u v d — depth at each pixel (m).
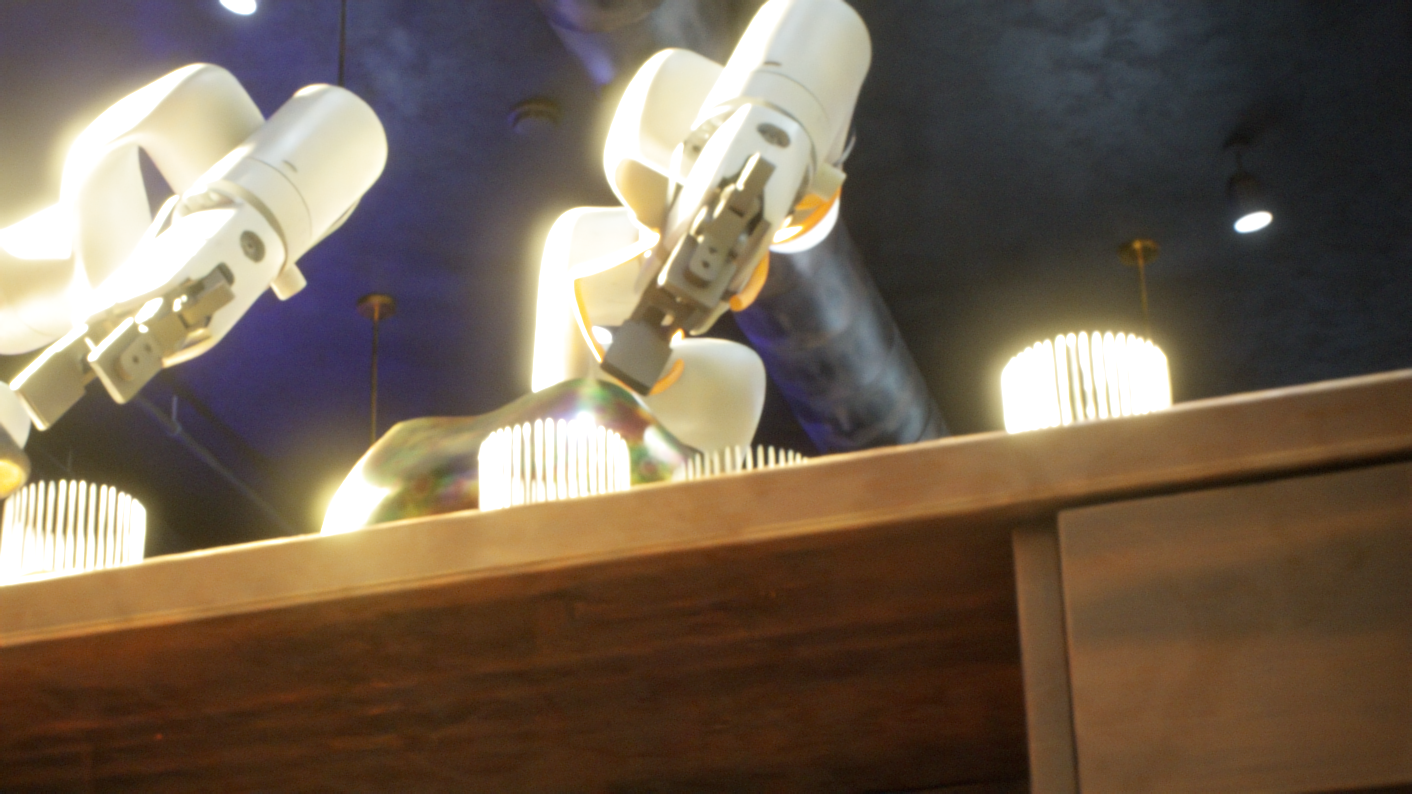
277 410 7.195
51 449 7.340
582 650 1.228
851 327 5.945
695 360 1.863
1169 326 6.634
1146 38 5.416
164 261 1.478
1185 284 6.422
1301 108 5.654
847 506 1.085
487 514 1.153
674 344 1.876
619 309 1.799
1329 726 0.978
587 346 1.837
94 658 1.250
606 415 1.320
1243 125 5.726
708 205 1.348
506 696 1.292
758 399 1.882
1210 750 0.993
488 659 1.242
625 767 1.397
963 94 5.636
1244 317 6.579
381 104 5.719
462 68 5.579
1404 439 1.002
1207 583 1.017
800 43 1.463
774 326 5.848
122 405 7.179
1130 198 6.036
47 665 1.260
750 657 1.234
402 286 6.508
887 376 6.211
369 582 1.164
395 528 1.169
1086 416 7.143
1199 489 1.042
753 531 1.099
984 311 6.578
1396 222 6.110
